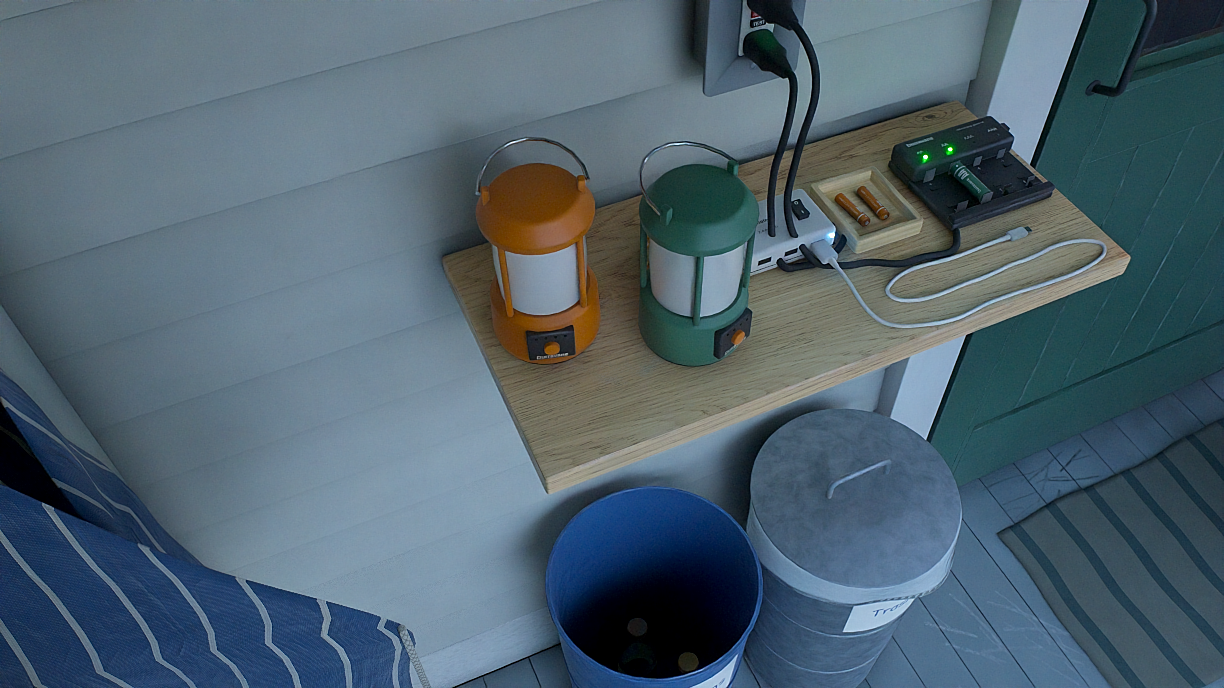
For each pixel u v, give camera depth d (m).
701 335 0.811
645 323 0.837
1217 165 1.412
